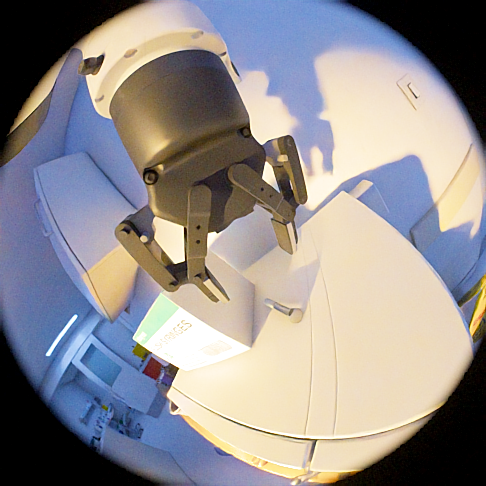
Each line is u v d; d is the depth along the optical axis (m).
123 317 1.832
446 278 0.253
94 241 0.292
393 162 0.211
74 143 0.369
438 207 0.177
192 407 0.124
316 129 0.240
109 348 1.866
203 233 0.085
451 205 0.144
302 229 0.283
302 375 0.085
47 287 0.667
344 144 0.238
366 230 0.136
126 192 0.445
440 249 0.234
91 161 0.385
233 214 0.096
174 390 0.190
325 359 0.083
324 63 0.141
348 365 0.064
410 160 0.185
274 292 0.216
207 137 0.054
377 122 0.180
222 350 0.166
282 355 0.118
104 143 0.351
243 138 0.079
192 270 0.097
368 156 0.231
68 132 0.331
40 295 0.536
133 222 0.074
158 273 0.086
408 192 0.226
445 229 0.198
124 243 0.069
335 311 0.110
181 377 0.214
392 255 0.090
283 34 0.111
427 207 0.212
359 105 0.176
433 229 0.210
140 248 0.075
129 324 1.979
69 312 1.228
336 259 0.154
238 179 0.080
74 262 0.222
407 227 0.267
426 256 0.272
